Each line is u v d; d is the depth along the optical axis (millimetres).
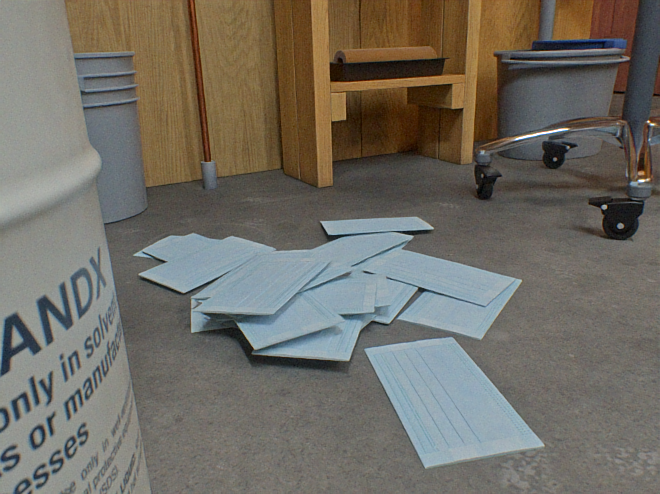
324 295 640
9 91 212
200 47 1248
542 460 416
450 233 913
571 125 1048
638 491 385
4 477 223
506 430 446
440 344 575
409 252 805
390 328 616
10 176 214
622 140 983
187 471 417
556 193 1127
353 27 1417
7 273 215
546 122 1389
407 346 573
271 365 551
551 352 559
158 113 1244
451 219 984
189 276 750
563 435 442
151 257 845
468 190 1170
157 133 1255
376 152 1560
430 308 653
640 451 422
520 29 1689
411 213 1025
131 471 321
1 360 216
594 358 546
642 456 417
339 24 1396
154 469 420
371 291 639
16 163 217
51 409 243
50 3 245
